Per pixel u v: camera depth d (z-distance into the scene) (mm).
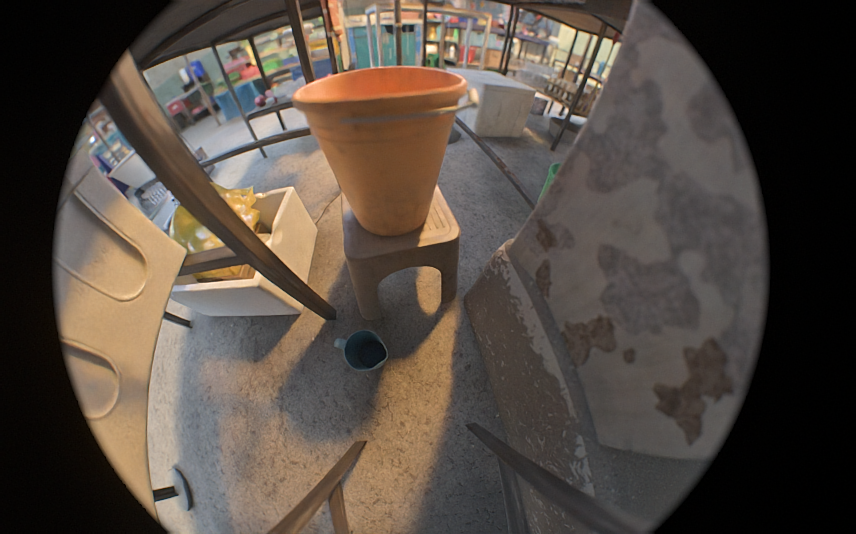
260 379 443
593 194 151
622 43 62
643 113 78
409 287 588
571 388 197
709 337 56
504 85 826
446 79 220
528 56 2928
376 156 198
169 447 280
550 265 233
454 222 374
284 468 330
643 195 103
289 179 901
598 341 168
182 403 369
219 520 199
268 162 1024
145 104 61
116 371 88
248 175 965
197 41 315
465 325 527
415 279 601
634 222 116
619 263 138
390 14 1767
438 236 357
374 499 308
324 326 527
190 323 510
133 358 118
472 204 772
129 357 112
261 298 420
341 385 449
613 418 137
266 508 261
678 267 83
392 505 301
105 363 78
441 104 167
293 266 517
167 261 197
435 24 2369
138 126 63
